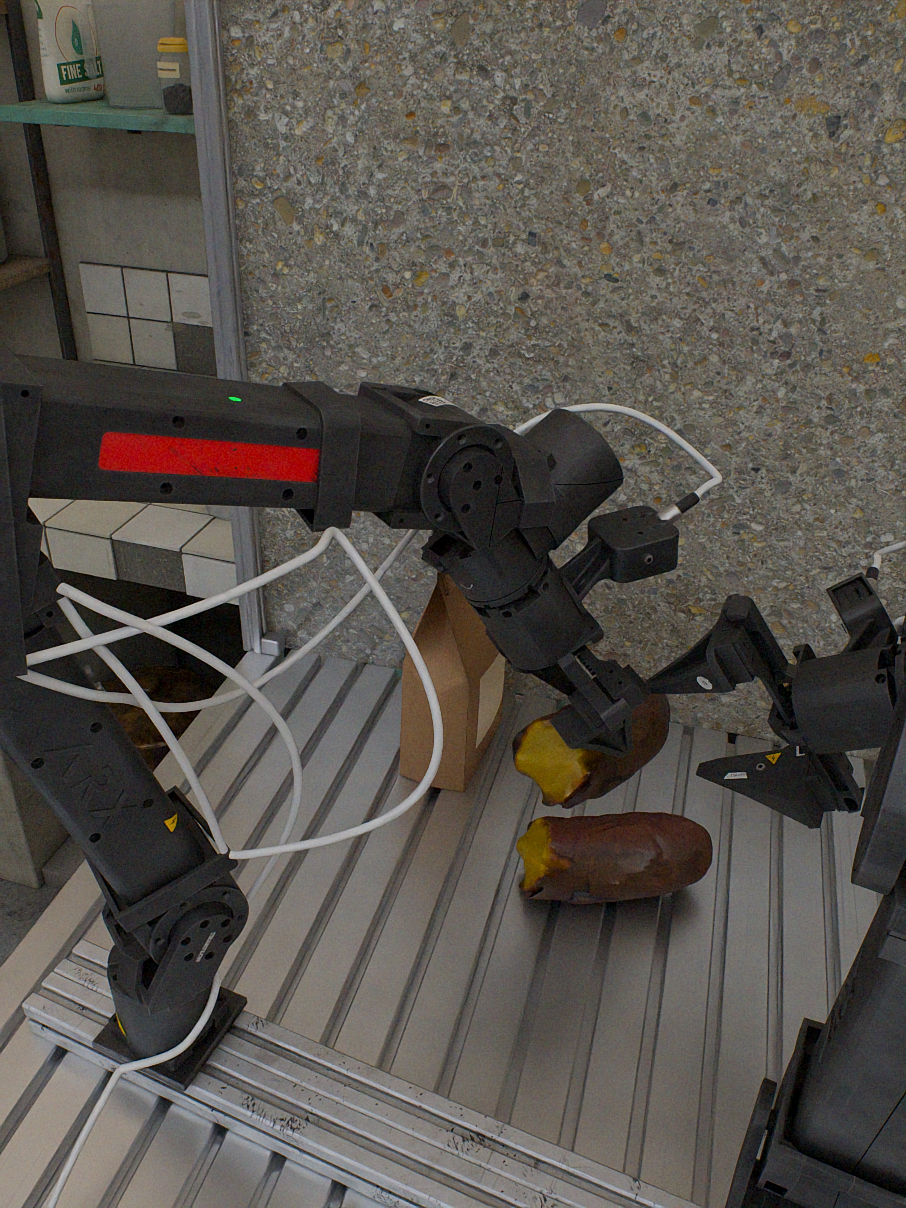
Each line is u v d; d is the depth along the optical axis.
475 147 0.742
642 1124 0.633
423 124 0.744
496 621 0.605
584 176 0.732
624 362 0.795
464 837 0.837
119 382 0.418
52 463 0.399
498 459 0.531
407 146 0.755
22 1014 0.682
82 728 0.465
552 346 0.805
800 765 0.637
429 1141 0.578
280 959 0.718
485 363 0.827
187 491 0.440
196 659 2.170
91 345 1.823
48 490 0.403
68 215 1.718
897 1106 0.369
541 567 0.593
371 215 0.790
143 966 0.589
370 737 0.928
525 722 0.953
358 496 0.495
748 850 0.821
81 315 1.813
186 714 1.804
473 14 0.697
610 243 0.752
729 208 0.716
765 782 0.638
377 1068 0.617
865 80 0.653
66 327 1.811
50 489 0.404
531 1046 0.665
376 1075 0.612
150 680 1.813
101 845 0.504
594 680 0.620
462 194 0.763
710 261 0.739
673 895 0.780
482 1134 0.584
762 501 0.823
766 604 0.870
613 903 0.785
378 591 0.494
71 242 1.743
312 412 0.464
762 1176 0.454
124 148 1.625
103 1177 0.583
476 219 0.769
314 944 0.744
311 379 0.879
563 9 0.680
